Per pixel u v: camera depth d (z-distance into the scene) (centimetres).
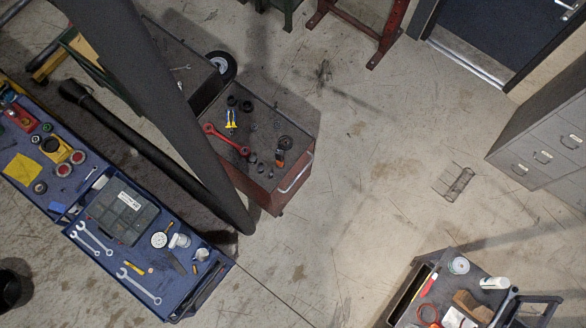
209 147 133.2
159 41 272.2
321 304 322.4
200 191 337.0
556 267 330.4
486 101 370.0
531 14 297.2
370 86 373.9
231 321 318.9
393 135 361.0
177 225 254.0
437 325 246.0
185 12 395.0
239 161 249.6
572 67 288.3
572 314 320.6
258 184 244.6
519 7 298.9
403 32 389.3
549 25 294.9
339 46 385.1
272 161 249.7
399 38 387.5
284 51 383.6
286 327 317.8
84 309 321.2
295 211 342.5
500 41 334.1
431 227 339.0
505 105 369.0
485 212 342.5
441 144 358.8
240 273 328.8
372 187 348.2
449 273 256.1
